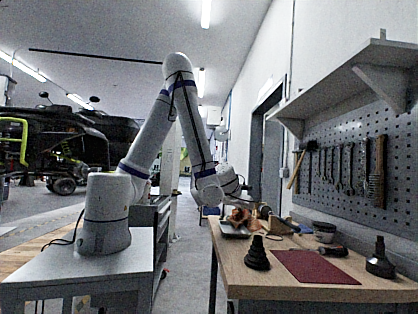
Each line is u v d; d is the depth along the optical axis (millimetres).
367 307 568
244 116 3094
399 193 666
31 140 1904
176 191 3055
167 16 2471
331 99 972
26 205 4974
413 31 666
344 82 799
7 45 3326
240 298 509
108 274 541
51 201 5687
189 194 9875
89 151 2661
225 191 960
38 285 493
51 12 2540
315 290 524
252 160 2597
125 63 3645
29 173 3315
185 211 5580
